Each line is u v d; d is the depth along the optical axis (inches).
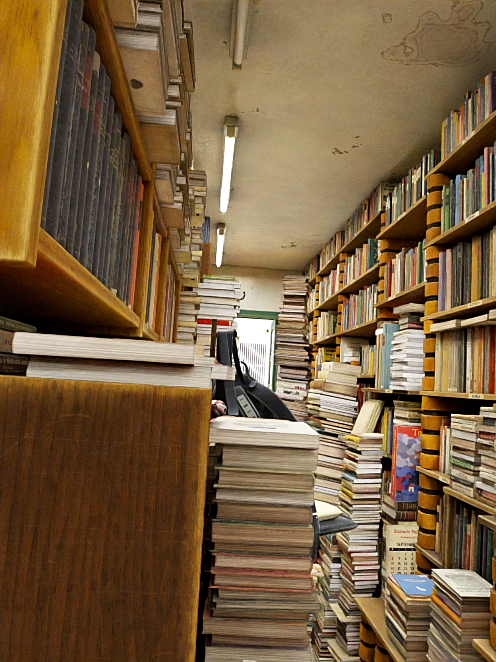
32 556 15.26
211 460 48.32
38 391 15.72
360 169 127.09
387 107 97.93
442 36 76.68
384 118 102.07
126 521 15.57
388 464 117.61
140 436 15.84
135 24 26.21
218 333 71.24
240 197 151.96
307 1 71.49
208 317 103.96
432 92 91.77
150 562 15.52
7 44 16.64
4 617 15.03
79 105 22.96
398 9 71.75
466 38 76.66
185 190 57.71
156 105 34.07
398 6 71.16
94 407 15.81
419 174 102.46
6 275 22.80
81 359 18.06
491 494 60.08
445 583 63.02
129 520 15.58
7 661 14.92
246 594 27.95
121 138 33.45
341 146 115.48
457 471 69.07
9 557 15.21
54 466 15.55
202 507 15.79
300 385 163.86
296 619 28.14
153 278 56.07
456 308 79.59
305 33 78.34
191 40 38.31
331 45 80.80
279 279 243.46
